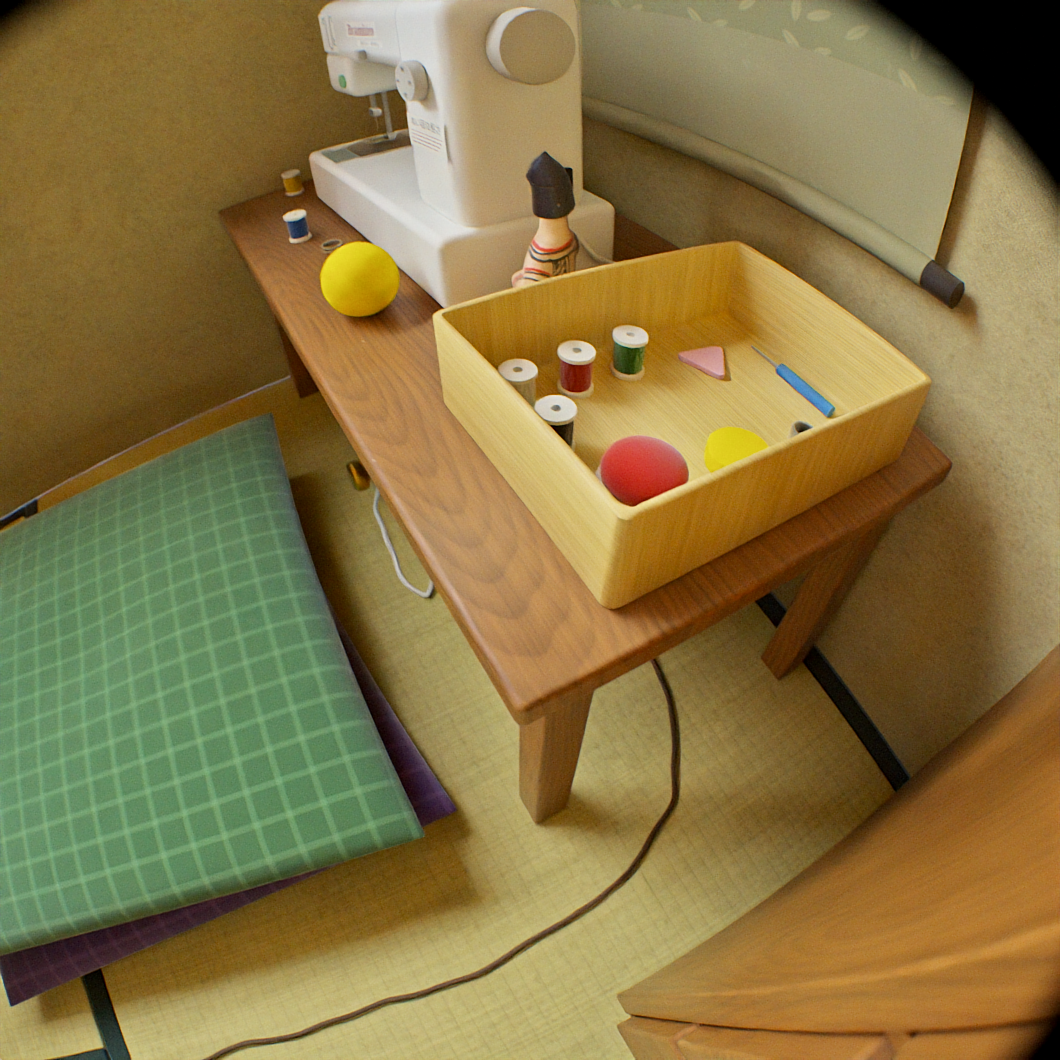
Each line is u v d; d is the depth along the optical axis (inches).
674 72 17.15
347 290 18.76
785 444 11.55
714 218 20.75
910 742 22.19
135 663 23.44
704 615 13.12
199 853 19.45
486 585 13.94
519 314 15.92
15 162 21.94
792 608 23.23
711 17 13.86
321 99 27.47
